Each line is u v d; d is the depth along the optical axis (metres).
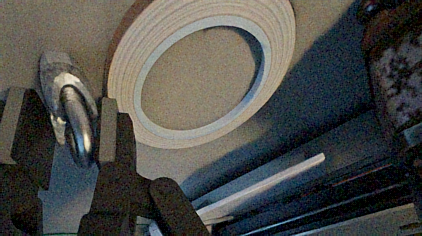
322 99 0.176
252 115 0.154
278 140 0.236
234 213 0.337
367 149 0.212
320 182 0.304
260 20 0.084
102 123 0.081
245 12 0.079
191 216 0.074
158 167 0.201
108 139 0.079
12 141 0.070
